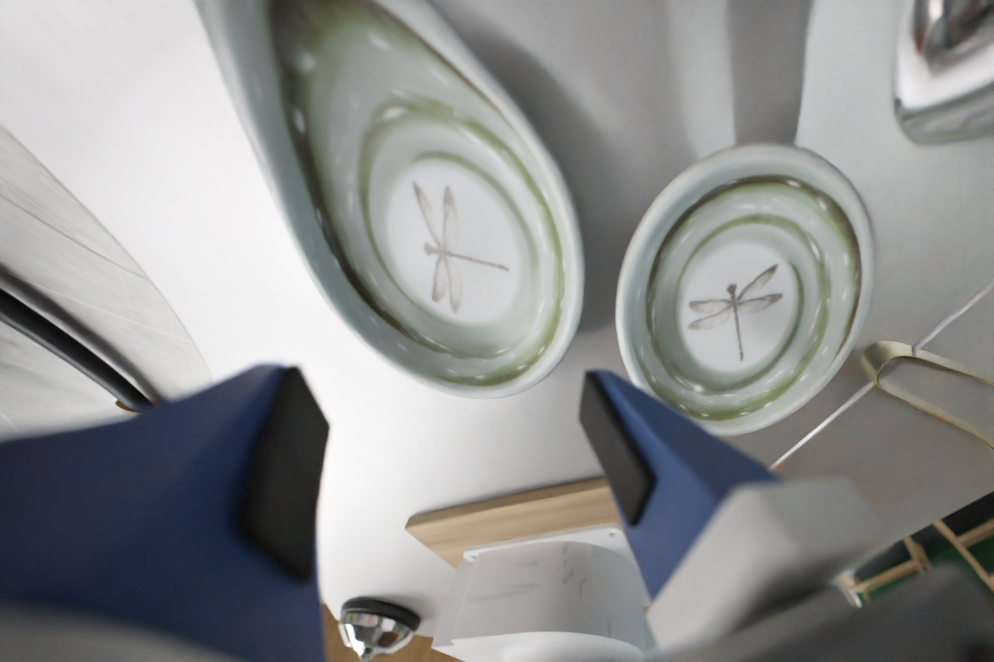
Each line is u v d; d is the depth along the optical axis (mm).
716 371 133
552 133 74
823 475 199
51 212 125
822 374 122
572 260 87
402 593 306
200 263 86
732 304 111
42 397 186
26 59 65
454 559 236
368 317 97
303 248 74
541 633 180
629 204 90
